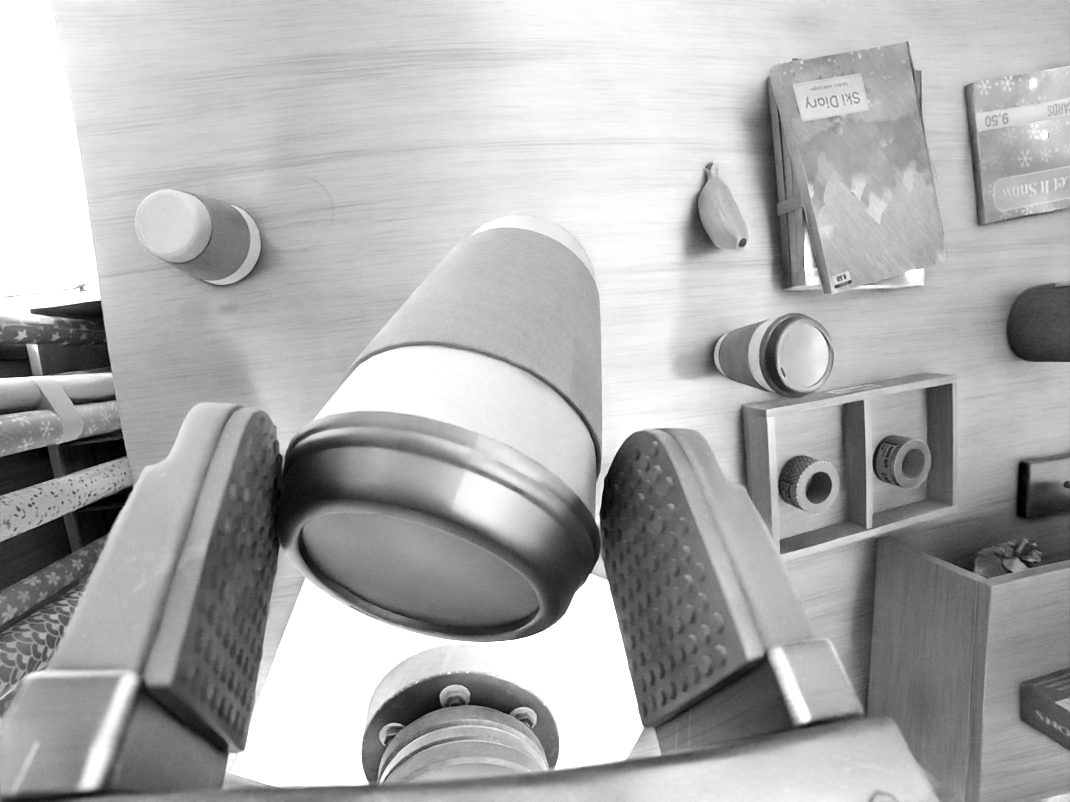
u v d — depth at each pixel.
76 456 0.729
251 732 0.435
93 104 0.370
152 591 0.054
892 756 0.051
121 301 0.391
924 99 0.475
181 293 0.398
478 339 0.096
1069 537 0.571
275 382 0.418
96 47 0.365
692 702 0.078
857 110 0.415
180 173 0.387
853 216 0.425
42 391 0.459
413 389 0.086
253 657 0.080
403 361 0.094
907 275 0.454
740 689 0.068
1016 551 0.489
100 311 0.766
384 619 0.112
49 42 0.971
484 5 0.406
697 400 0.473
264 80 0.388
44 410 0.457
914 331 0.502
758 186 0.459
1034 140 0.491
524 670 0.448
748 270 0.467
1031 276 0.519
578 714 0.480
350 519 0.086
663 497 0.090
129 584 0.054
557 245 0.134
